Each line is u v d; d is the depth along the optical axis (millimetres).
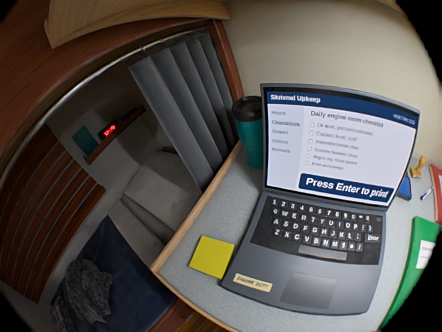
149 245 632
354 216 191
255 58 364
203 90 363
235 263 238
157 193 699
